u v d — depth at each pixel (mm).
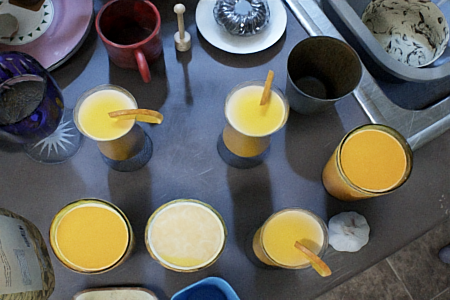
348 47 595
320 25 712
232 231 615
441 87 862
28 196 629
